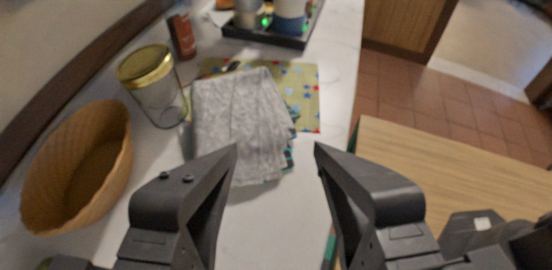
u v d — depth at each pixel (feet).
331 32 1.944
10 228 0.876
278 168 1.116
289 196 1.101
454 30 8.318
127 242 0.214
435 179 1.139
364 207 0.253
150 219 0.230
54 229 0.733
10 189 0.870
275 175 1.110
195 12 2.141
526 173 1.130
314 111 1.396
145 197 0.238
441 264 0.186
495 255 0.182
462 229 0.941
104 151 1.217
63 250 0.889
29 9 0.854
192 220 0.351
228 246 0.962
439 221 1.003
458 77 6.389
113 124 1.222
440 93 5.908
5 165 0.877
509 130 5.157
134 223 0.232
